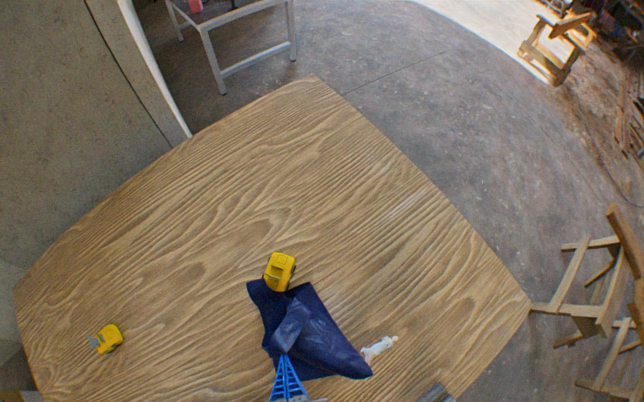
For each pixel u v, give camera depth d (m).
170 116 0.990
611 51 4.164
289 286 0.745
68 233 0.792
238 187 0.882
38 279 0.689
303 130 0.986
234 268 0.765
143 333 0.658
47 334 0.592
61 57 0.477
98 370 0.575
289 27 1.985
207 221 0.829
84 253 0.760
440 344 0.660
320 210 0.847
